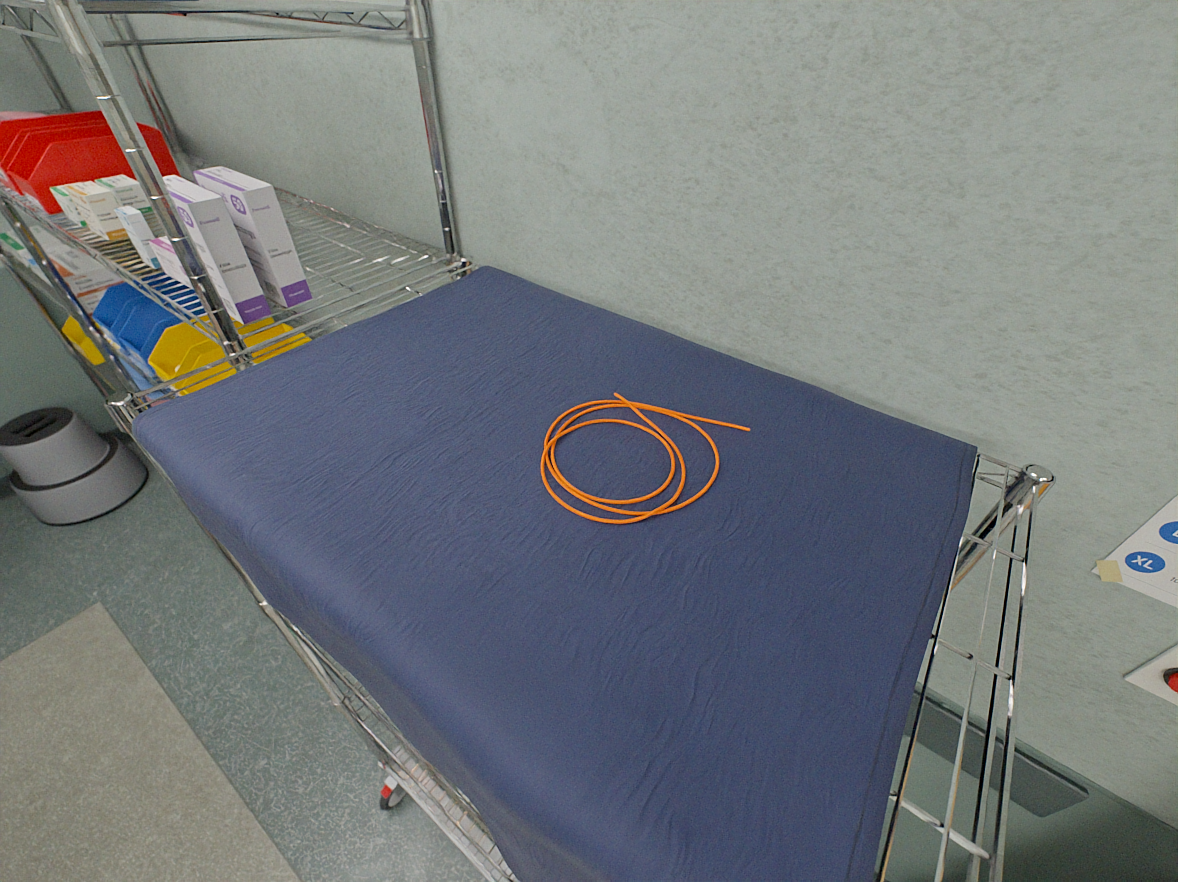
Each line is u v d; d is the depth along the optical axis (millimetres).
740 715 349
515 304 785
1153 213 453
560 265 899
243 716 1679
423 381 628
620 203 764
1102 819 830
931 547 462
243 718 1675
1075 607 677
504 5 710
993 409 611
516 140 816
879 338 646
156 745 1609
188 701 1708
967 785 975
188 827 1458
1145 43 408
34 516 2227
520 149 821
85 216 1029
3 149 1234
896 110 521
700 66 605
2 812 1470
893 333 633
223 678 1767
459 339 704
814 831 302
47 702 1692
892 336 636
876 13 492
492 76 781
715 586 425
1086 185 469
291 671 1792
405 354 672
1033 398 581
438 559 436
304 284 845
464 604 404
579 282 894
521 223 902
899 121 524
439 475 510
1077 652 708
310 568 422
